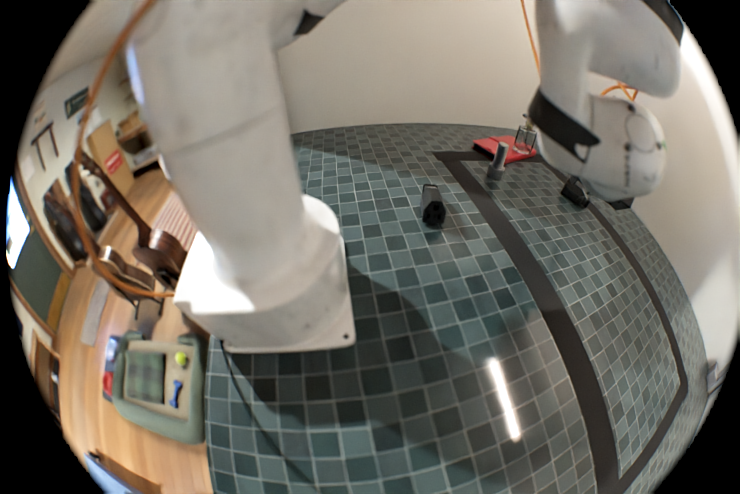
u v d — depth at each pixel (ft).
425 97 1.673
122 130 5.944
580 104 0.318
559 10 0.196
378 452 0.417
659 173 0.234
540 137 0.487
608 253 0.850
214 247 0.394
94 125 3.886
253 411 0.463
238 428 0.418
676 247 0.691
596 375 0.470
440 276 0.793
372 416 0.487
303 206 0.508
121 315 3.045
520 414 0.452
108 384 1.739
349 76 1.463
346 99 1.594
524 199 1.124
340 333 0.633
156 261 2.434
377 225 0.963
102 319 2.761
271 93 0.294
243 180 0.321
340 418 0.480
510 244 0.895
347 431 0.456
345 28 1.183
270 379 0.537
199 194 0.297
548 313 0.667
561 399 0.452
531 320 0.657
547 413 0.433
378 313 0.699
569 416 0.403
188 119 0.213
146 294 0.374
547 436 0.381
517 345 0.603
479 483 0.327
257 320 0.458
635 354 0.463
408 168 1.284
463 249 0.877
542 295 0.720
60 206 0.942
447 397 0.517
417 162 1.337
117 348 2.379
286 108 1.540
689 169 0.457
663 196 0.795
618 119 0.279
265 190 0.363
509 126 1.947
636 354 0.461
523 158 1.466
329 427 0.460
